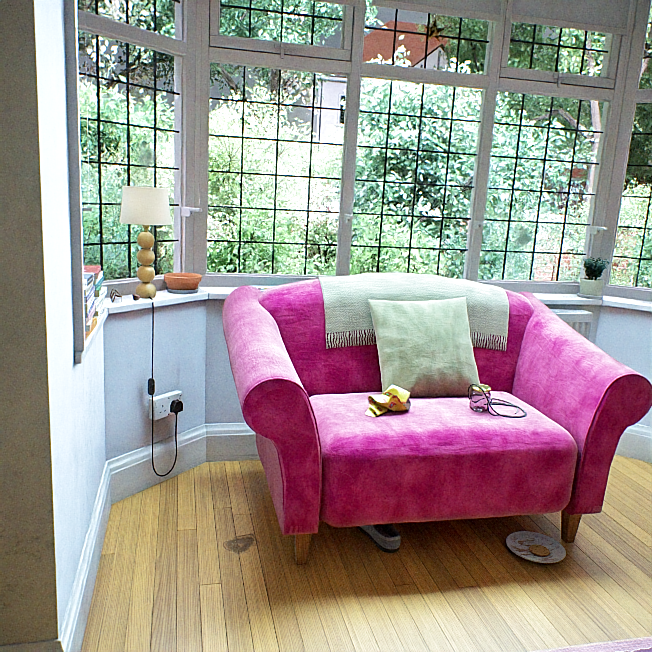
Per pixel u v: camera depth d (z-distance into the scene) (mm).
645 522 2454
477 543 2236
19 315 1257
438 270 3005
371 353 2460
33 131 1192
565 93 2921
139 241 2353
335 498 1953
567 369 2321
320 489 1955
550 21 2766
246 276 2777
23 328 1264
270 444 2171
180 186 2610
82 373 1753
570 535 2263
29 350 1276
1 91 1166
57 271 1383
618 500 2624
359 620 1800
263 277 2794
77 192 1535
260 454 2497
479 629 1791
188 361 2601
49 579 1389
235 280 2770
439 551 2172
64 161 1458
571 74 2868
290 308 2399
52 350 1334
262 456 2447
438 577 2024
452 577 2028
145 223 2279
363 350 2452
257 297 2465
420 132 2841
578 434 2181
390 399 2136
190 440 2664
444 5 2654
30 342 1273
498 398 2396
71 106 1491
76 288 1582
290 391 1855
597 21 2818
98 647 1640
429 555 2145
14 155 1193
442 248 2985
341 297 2432
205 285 2745
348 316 2434
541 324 2568
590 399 2164
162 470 2552
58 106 1382
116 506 2348
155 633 1702
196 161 2627
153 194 2280
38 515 1353
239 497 2469
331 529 2274
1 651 1392
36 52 1168
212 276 2744
